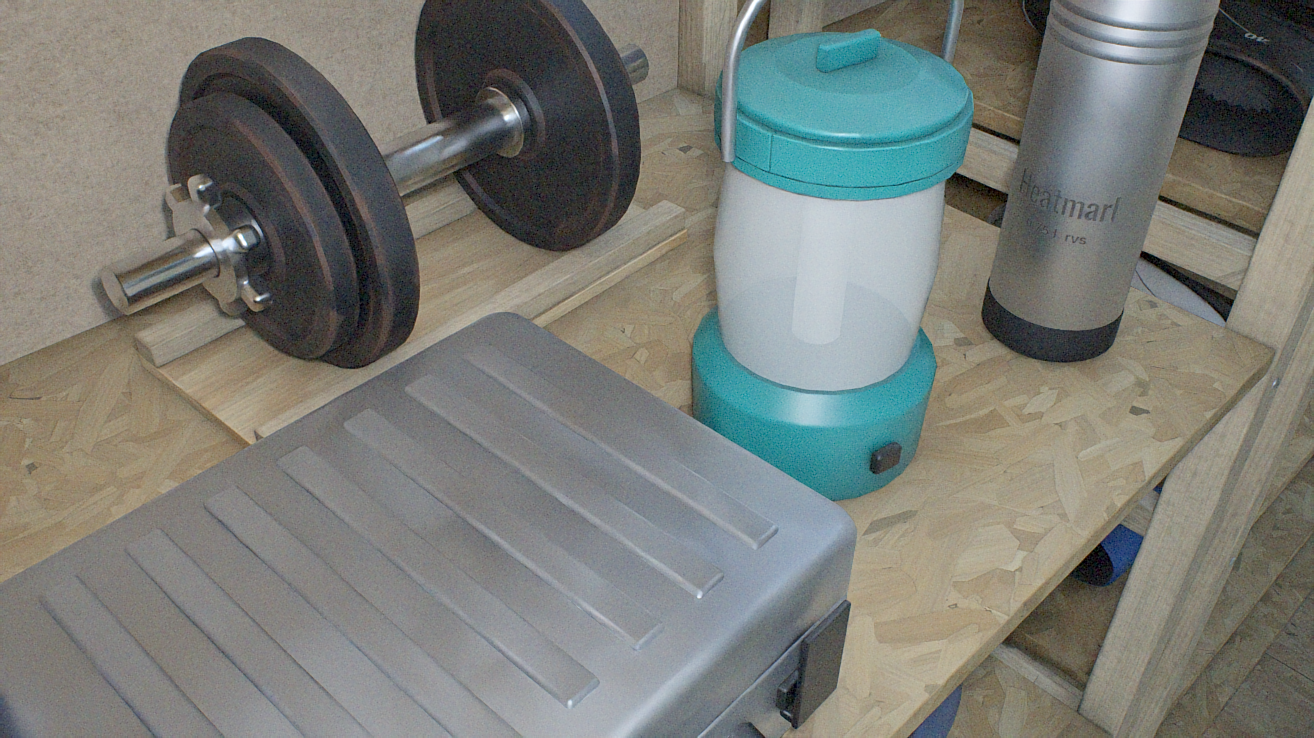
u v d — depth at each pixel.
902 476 0.573
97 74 0.602
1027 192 0.604
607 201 0.646
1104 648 0.855
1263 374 0.661
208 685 0.359
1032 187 0.599
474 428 0.450
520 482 0.431
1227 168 0.828
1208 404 0.619
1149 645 0.822
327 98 0.519
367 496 0.420
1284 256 0.633
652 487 0.430
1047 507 0.557
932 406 0.615
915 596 0.512
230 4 0.636
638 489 0.429
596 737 0.346
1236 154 0.842
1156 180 0.583
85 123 0.609
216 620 0.375
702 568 0.395
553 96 0.640
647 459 0.438
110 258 0.653
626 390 0.475
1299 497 1.279
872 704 0.468
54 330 0.649
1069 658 1.103
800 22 0.960
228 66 0.538
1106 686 0.870
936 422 0.605
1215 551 0.885
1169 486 0.752
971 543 0.538
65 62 0.588
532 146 0.668
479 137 0.641
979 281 0.710
